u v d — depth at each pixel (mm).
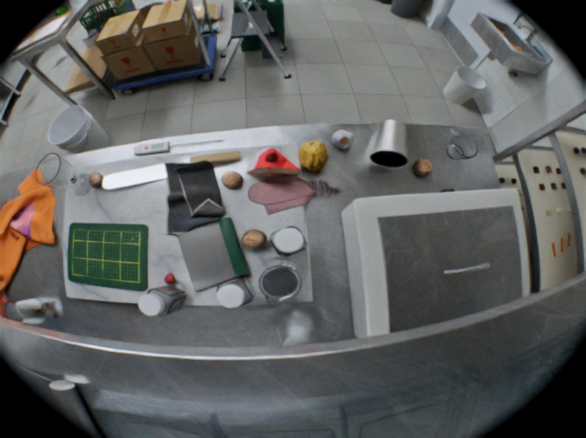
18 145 1674
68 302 592
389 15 1982
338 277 621
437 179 673
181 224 612
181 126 1678
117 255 598
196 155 654
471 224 506
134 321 590
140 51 1347
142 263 596
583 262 450
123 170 646
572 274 639
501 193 527
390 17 1973
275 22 1519
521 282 478
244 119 1687
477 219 508
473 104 1759
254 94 1730
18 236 612
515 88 1277
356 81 1765
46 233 618
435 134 701
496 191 528
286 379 159
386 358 163
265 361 162
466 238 500
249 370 161
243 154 655
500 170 915
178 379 157
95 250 599
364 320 490
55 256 619
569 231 672
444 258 491
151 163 650
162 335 585
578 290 169
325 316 602
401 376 159
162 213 624
